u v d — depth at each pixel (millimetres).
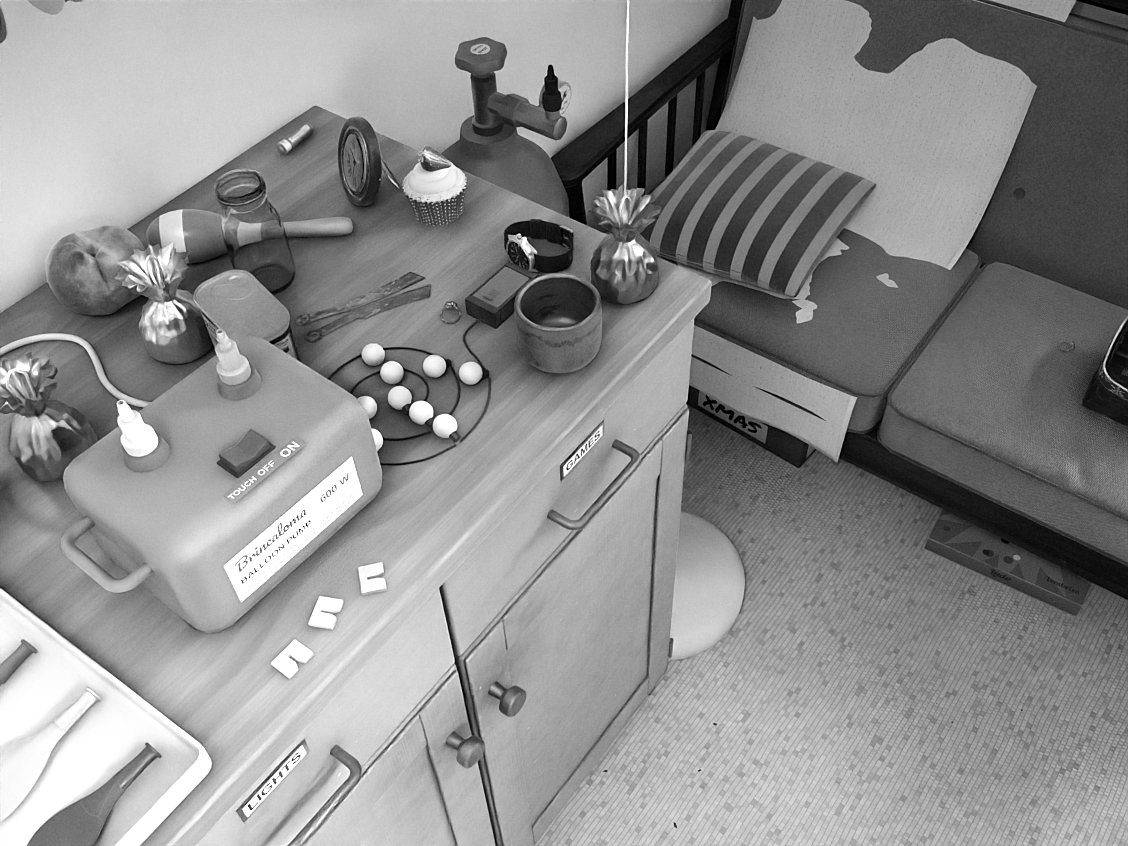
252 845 876
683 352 1168
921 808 1669
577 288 1028
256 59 1238
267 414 842
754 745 1741
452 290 1113
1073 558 1651
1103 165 1753
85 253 1050
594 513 1064
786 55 1974
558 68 1738
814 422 1791
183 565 772
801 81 1975
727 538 1949
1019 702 1776
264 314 980
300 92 1315
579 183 1831
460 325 1080
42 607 883
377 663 911
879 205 1935
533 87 1705
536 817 1509
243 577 825
